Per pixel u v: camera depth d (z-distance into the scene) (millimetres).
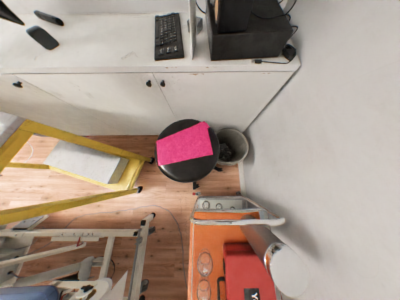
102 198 646
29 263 889
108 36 456
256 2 379
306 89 394
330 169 319
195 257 499
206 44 434
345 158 285
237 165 1128
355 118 266
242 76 440
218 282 442
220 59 393
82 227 965
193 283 470
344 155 287
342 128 291
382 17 224
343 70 288
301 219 417
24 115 718
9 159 315
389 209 217
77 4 491
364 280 252
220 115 724
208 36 410
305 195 400
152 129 939
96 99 570
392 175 213
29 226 840
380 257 228
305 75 397
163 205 1016
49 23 490
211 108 648
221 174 1101
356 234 265
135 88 499
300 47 418
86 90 510
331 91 316
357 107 262
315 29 361
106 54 420
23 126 323
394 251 211
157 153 526
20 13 518
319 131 350
